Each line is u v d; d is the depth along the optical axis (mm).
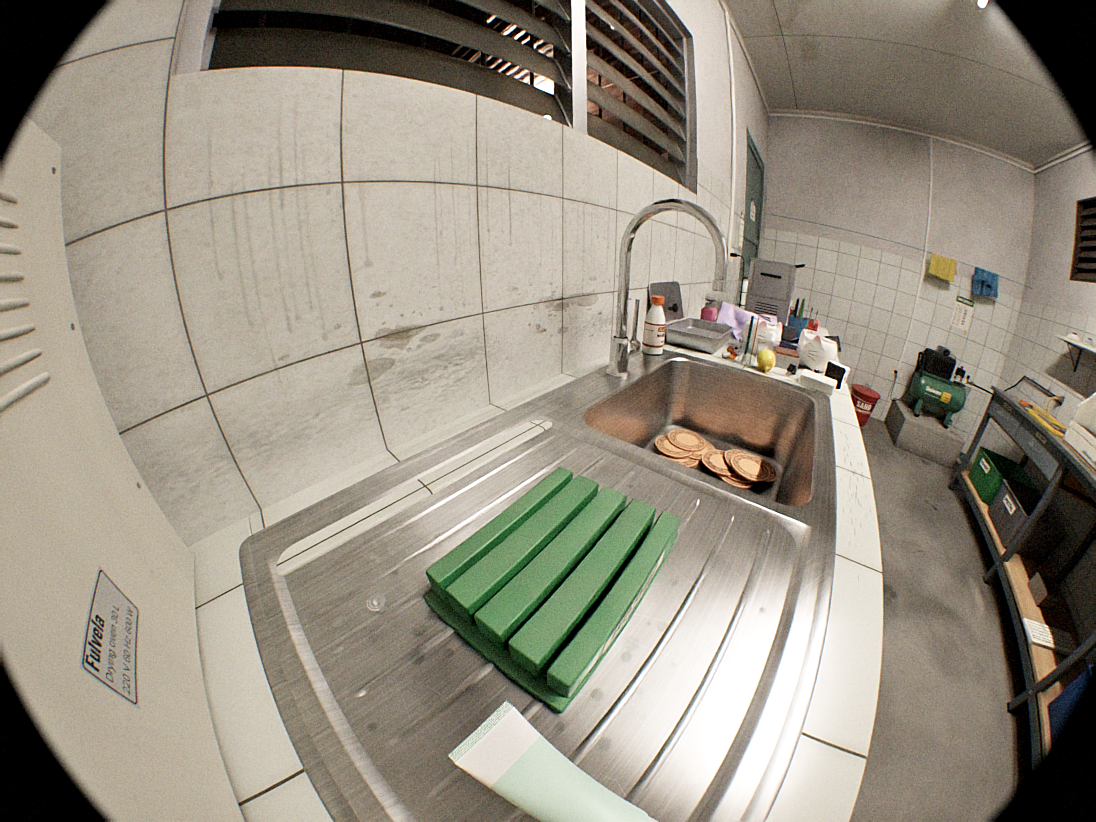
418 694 171
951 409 1457
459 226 418
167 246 162
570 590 217
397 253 367
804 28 735
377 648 198
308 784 91
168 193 141
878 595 195
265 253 247
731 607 229
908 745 313
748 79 1281
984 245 1008
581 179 562
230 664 144
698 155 944
